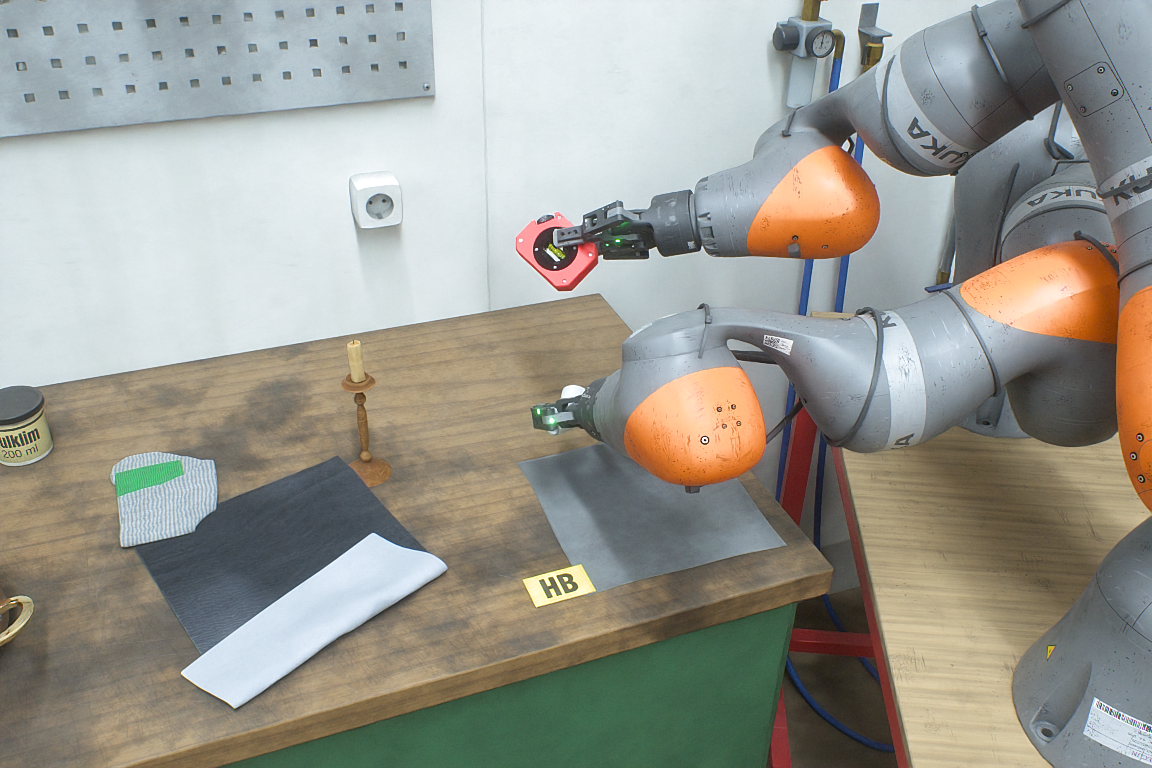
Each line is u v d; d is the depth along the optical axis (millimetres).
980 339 962
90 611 1105
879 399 966
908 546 1258
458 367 1523
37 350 1437
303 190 1457
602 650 1110
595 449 1362
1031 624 1155
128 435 1367
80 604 1113
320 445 1358
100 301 1434
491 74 1469
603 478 1312
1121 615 931
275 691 1022
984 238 1367
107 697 1012
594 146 1587
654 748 1271
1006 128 1021
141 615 1102
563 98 1527
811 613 2364
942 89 995
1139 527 975
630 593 1145
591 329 1624
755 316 995
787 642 1296
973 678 1089
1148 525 964
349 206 1494
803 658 2251
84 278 1410
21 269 1373
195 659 1054
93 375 1485
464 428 1396
